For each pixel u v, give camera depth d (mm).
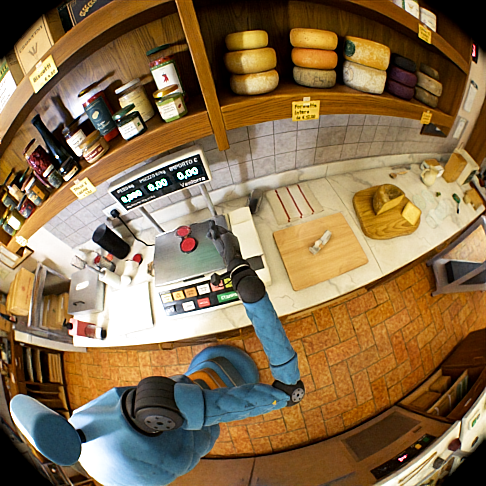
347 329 1284
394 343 1122
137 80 302
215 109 318
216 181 784
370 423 741
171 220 893
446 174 751
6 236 327
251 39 232
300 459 634
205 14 216
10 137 168
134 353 1403
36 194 308
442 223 646
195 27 157
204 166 494
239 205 869
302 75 342
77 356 1387
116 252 762
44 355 1211
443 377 660
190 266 630
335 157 795
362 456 434
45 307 938
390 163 862
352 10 162
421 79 281
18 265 685
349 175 876
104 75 272
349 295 1300
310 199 822
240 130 598
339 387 1067
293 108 345
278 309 622
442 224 644
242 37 228
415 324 1138
